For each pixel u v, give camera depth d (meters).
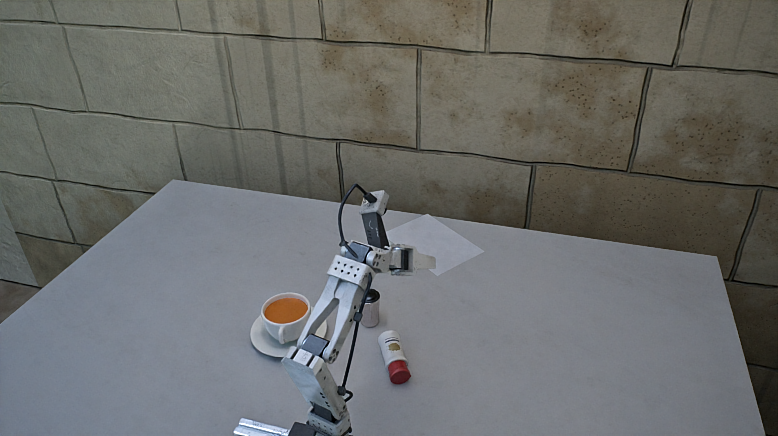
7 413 1.022
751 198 1.431
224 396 1.049
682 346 1.130
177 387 1.067
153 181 1.957
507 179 1.590
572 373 1.079
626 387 1.050
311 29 1.520
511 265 1.351
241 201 1.608
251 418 1.008
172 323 1.209
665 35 1.295
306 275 1.333
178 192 1.654
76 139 1.955
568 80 1.406
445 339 1.158
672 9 1.264
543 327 1.181
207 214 1.555
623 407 1.013
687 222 1.510
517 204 1.621
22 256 2.381
